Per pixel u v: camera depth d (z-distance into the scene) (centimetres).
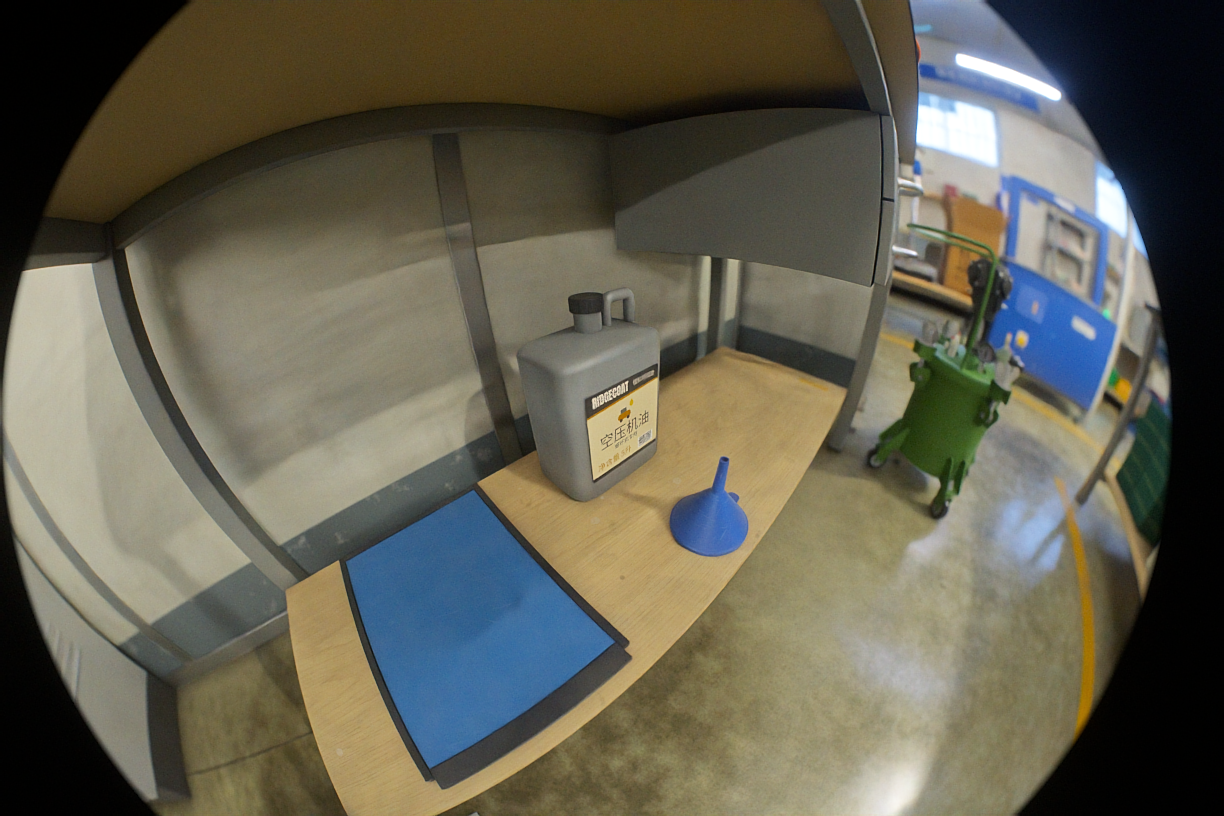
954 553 42.7
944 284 116.7
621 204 51.9
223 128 9.9
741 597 50.4
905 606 38.9
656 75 26.2
